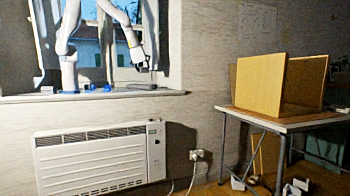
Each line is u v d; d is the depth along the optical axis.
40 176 0.874
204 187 1.353
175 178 1.303
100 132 0.951
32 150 0.843
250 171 1.575
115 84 1.438
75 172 0.929
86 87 1.215
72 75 1.092
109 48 1.353
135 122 1.055
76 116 0.979
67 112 0.959
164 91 1.127
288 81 1.184
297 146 1.804
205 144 1.353
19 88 0.957
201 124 1.307
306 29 1.553
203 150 1.314
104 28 1.318
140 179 1.082
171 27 1.228
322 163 1.668
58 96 0.910
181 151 1.281
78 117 0.984
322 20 1.608
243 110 1.090
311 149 1.749
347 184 1.422
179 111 1.218
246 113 1.016
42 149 0.856
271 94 0.929
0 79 0.843
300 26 1.520
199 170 1.375
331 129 1.580
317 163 1.708
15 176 0.924
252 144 1.513
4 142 0.882
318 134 1.680
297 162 1.743
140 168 1.069
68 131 0.891
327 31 1.661
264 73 0.965
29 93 0.994
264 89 0.971
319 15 1.582
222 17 1.218
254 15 1.317
